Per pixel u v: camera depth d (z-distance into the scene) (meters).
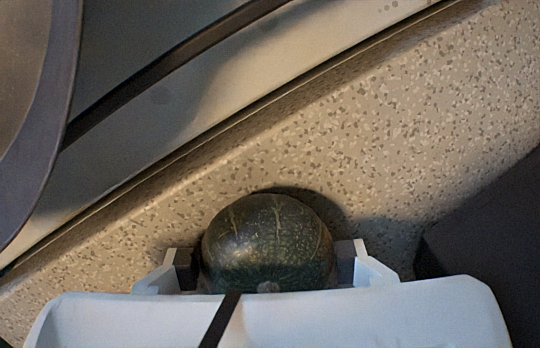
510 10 0.200
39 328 0.142
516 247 0.197
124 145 0.216
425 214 0.259
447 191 0.253
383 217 0.255
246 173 0.227
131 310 0.159
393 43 0.225
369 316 0.150
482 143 0.240
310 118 0.217
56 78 0.128
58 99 0.125
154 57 0.197
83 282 0.247
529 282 0.177
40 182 0.130
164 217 0.232
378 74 0.210
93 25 0.183
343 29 0.203
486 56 0.212
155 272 0.195
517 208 0.213
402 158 0.236
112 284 0.251
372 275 0.188
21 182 0.142
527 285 0.177
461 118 0.229
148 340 0.145
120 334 0.147
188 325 0.152
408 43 0.214
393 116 0.223
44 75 0.143
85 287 0.249
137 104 0.207
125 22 0.186
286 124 0.217
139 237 0.236
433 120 0.227
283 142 0.221
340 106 0.216
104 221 0.241
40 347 0.133
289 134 0.219
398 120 0.224
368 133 0.226
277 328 0.149
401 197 0.249
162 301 0.164
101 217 0.250
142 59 0.196
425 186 0.248
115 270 0.246
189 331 0.149
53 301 0.161
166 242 0.240
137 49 0.193
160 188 0.233
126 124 0.211
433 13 0.236
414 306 0.152
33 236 0.234
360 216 0.251
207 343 0.133
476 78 0.218
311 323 0.150
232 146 0.225
